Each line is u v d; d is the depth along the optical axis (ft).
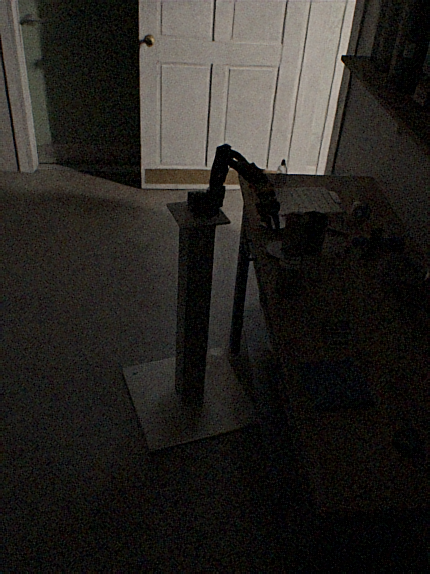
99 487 6.869
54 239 11.228
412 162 6.492
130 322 9.365
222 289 10.273
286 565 5.578
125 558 6.191
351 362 4.611
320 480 3.769
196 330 7.232
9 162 13.366
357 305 5.349
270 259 5.884
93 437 7.455
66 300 9.713
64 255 10.802
